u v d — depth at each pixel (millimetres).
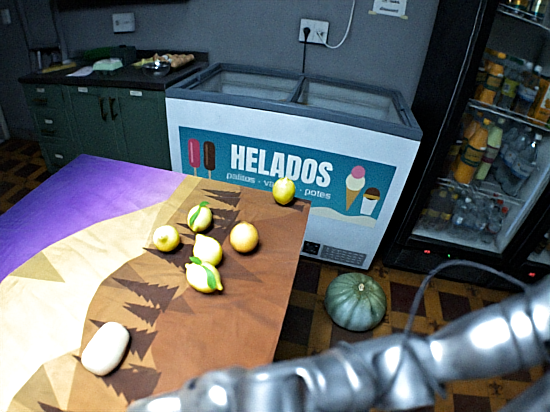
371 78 1589
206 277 558
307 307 1429
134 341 494
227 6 1561
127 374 444
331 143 1206
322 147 1228
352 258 1534
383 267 1650
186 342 503
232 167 1413
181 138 1394
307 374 229
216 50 1740
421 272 1626
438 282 1566
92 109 1616
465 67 906
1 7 1864
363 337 1300
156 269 629
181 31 1717
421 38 1374
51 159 1984
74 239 677
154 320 532
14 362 423
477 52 852
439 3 1213
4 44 2082
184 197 835
